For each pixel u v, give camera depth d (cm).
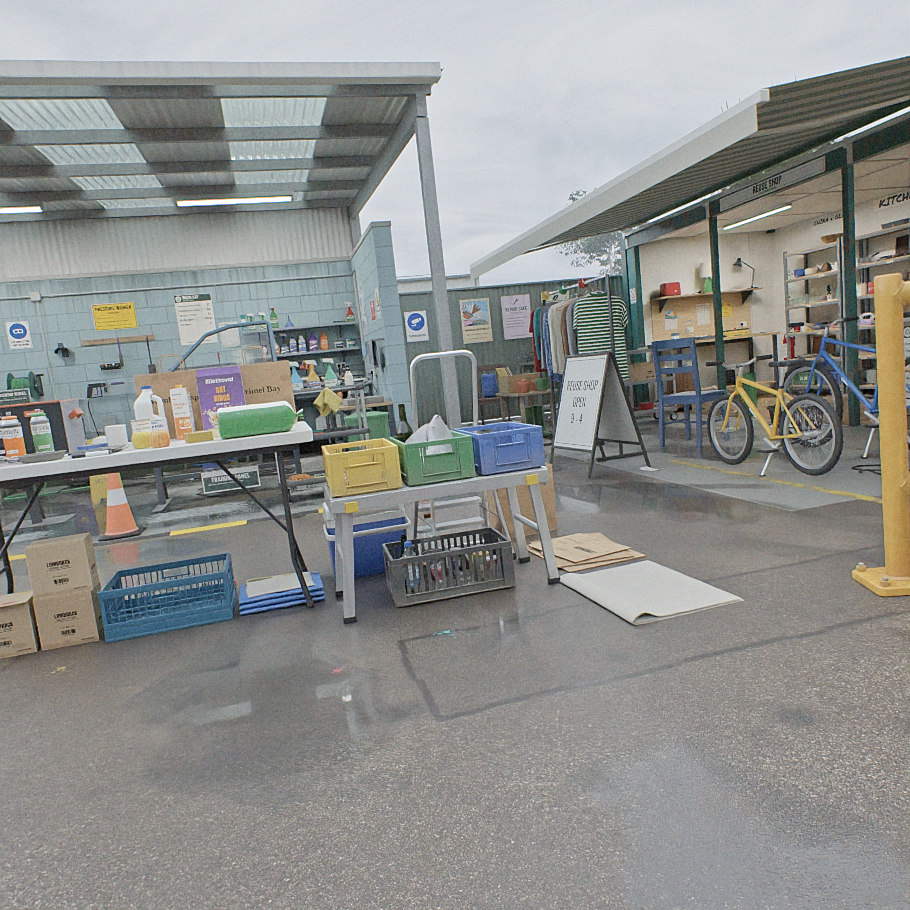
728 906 118.8
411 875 133.6
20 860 151.6
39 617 278.3
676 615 244.3
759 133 457.5
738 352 1043.5
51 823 163.5
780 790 146.8
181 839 152.1
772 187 691.3
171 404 318.3
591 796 151.1
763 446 581.4
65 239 835.7
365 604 291.9
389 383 748.9
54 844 155.6
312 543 410.8
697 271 1013.2
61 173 638.7
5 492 804.2
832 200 844.1
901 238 834.0
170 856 147.0
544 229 667.5
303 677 227.0
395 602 283.1
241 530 470.4
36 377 816.2
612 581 285.2
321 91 490.1
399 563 280.2
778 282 1037.4
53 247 833.5
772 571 279.0
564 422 561.6
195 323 871.7
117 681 240.8
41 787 179.4
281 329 875.2
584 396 540.0
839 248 878.3
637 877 127.1
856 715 171.6
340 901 129.1
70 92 452.7
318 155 686.2
